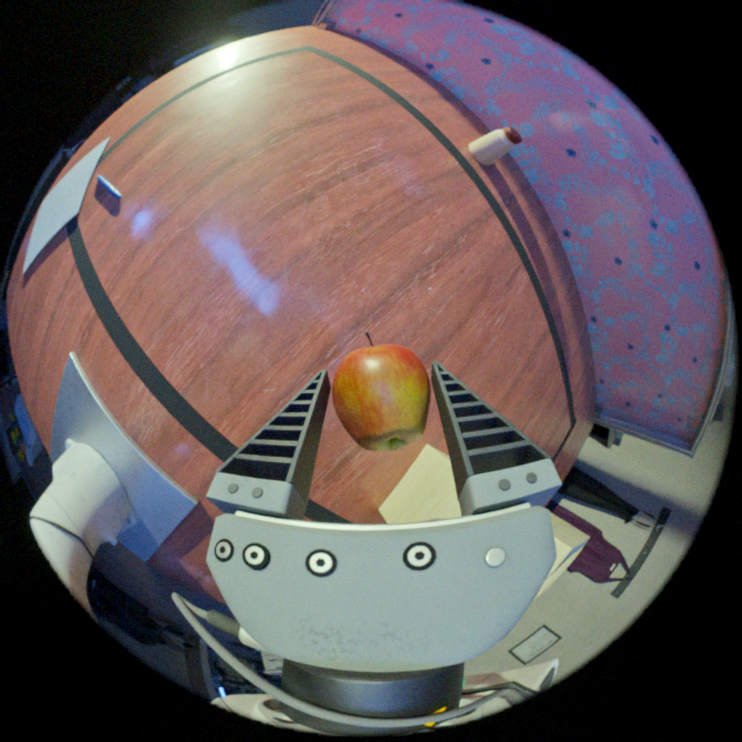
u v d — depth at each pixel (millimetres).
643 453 597
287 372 277
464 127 303
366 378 123
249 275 246
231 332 249
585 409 603
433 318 330
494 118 284
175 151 165
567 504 867
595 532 570
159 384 224
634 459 640
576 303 485
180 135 157
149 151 142
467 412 101
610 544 431
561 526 217
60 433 132
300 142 229
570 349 491
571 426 567
